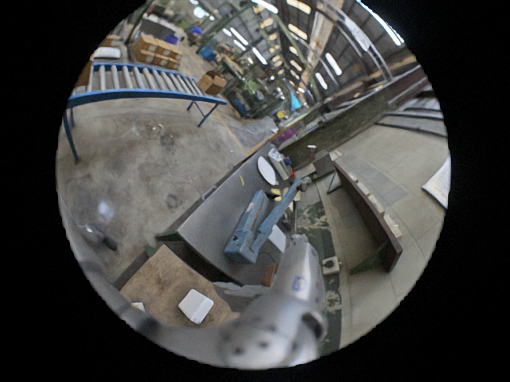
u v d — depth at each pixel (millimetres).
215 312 196
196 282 232
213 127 2187
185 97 954
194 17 4312
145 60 958
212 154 1817
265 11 4847
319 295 52
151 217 737
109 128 582
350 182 569
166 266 201
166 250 228
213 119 2322
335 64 6813
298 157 1934
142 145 901
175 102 1560
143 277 135
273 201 903
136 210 648
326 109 1450
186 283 210
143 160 868
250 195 697
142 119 967
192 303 151
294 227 873
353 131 1442
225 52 5921
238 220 521
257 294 72
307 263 74
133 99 883
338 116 1451
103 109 509
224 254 368
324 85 12027
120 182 604
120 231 458
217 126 2325
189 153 1437
